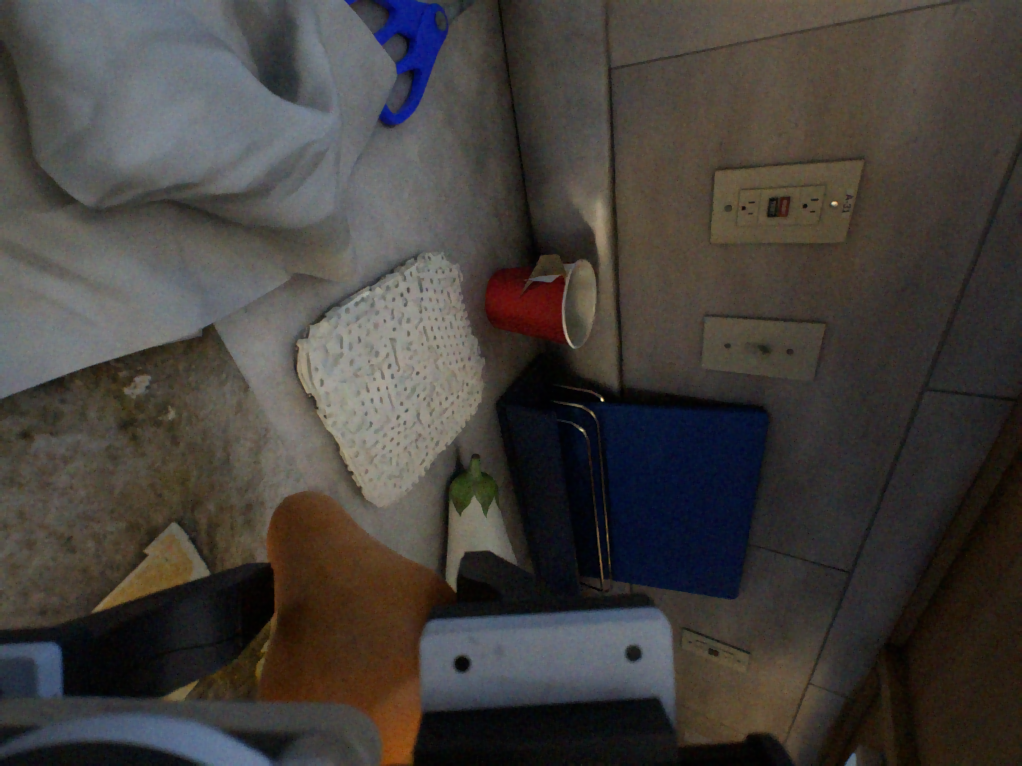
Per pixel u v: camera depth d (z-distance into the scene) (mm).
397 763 120
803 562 626
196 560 252
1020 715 371
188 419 238
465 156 411
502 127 455
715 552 669
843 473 526
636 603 82
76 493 203
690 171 432
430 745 68
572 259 526
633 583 767
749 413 524
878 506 530
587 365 600
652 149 437
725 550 661
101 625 104
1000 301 376
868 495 526
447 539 470
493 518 441
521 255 524
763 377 509
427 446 392
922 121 341
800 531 600
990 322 386
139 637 109
